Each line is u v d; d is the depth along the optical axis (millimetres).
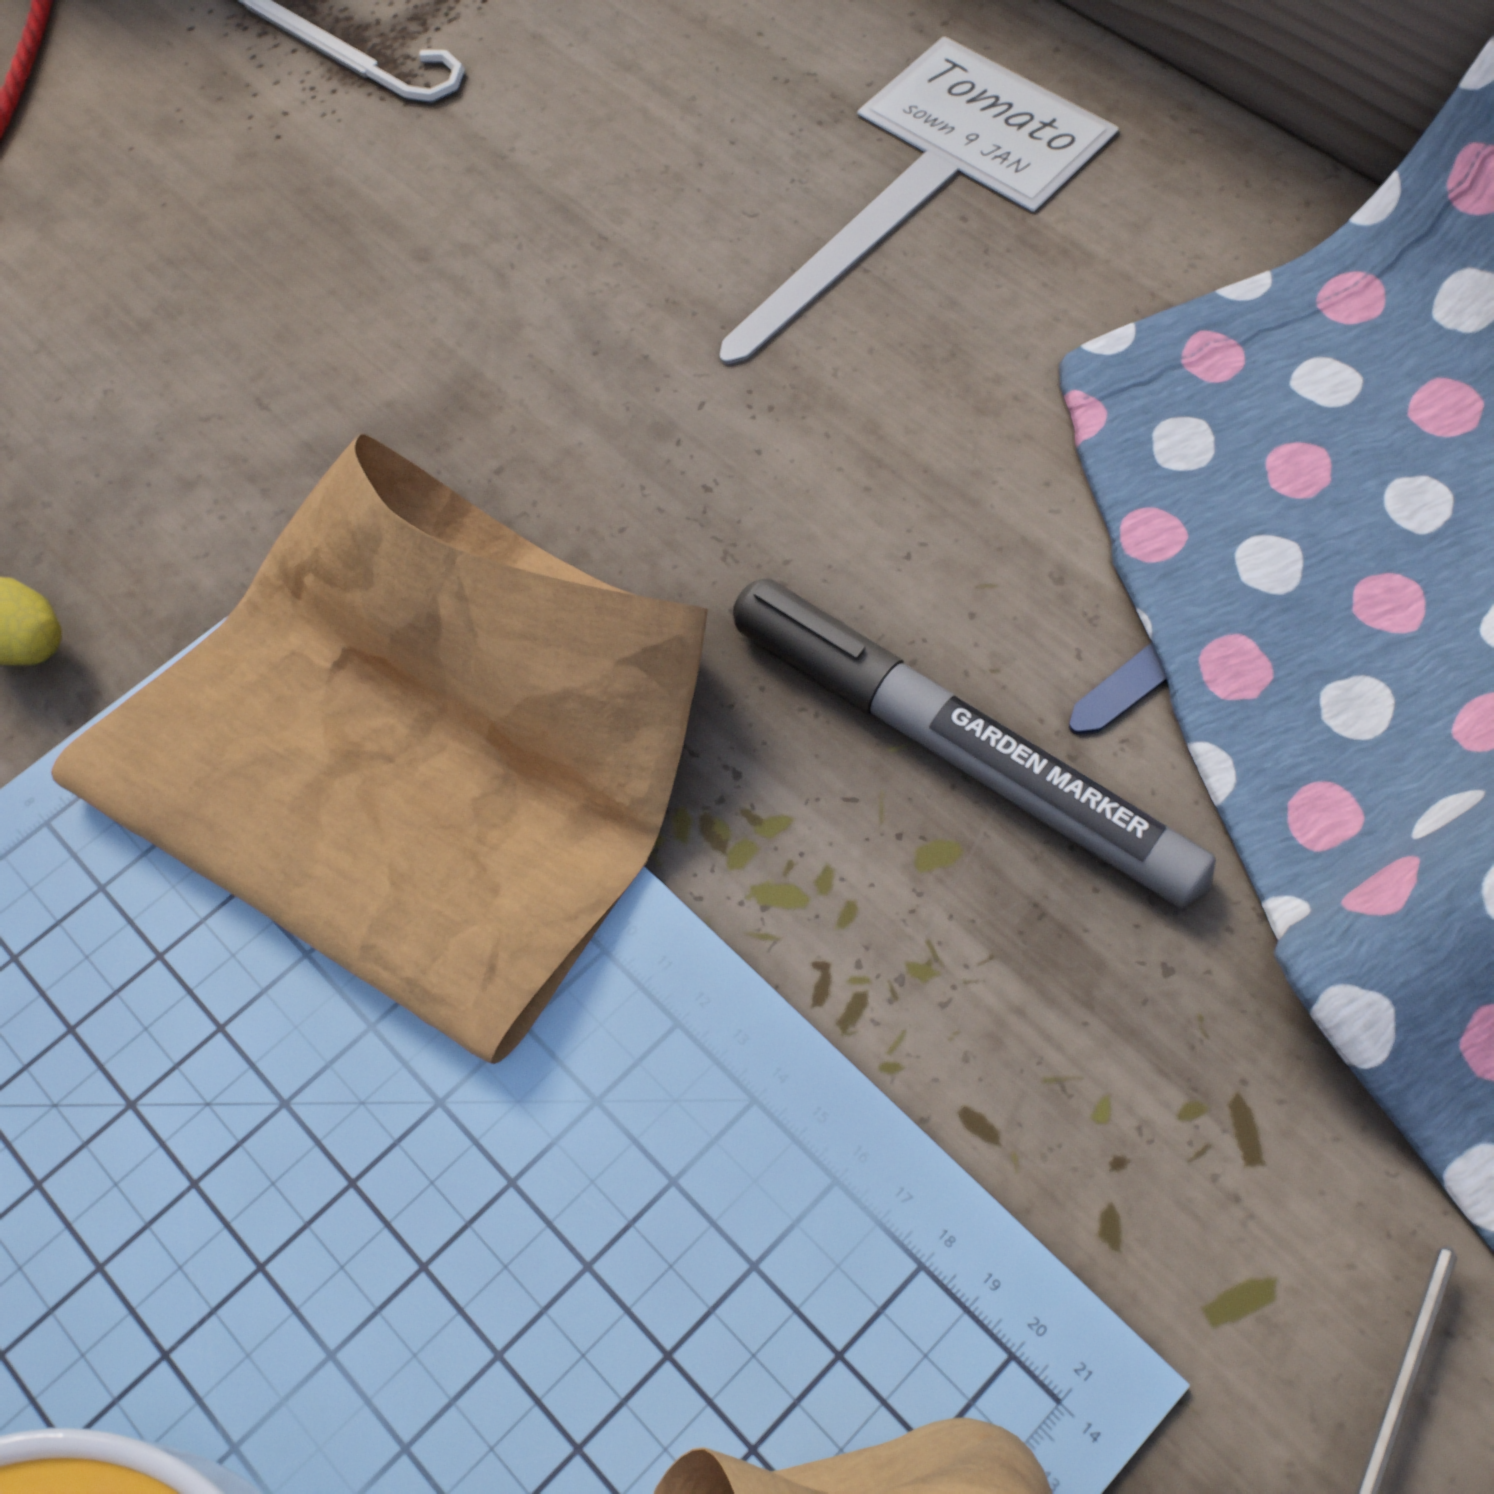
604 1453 320
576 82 516
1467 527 408
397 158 503
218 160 507
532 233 485
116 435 456
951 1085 354
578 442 446
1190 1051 355
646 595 420
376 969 355
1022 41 514
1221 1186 341
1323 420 428
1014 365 450
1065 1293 330
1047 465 433
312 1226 344
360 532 375
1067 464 433
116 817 380
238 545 435
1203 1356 325
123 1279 341
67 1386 332
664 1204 343
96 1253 344
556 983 366
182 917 380
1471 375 425
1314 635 399
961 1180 342
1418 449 421
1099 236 472
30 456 454
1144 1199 341
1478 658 387
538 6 534
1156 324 450
